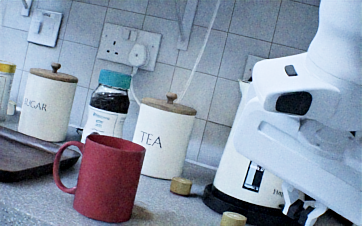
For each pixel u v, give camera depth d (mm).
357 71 442
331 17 440
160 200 838
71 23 1287
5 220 639
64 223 629
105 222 672
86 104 1279
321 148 502
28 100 1053
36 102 1044
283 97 461
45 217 631
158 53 1221
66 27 1292
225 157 871
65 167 880
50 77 1037
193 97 1199
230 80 1173
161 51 1219
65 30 1293
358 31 425
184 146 995
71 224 632
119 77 1038
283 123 536
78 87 1285
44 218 627
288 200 571
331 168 515
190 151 1204
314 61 468
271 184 816
